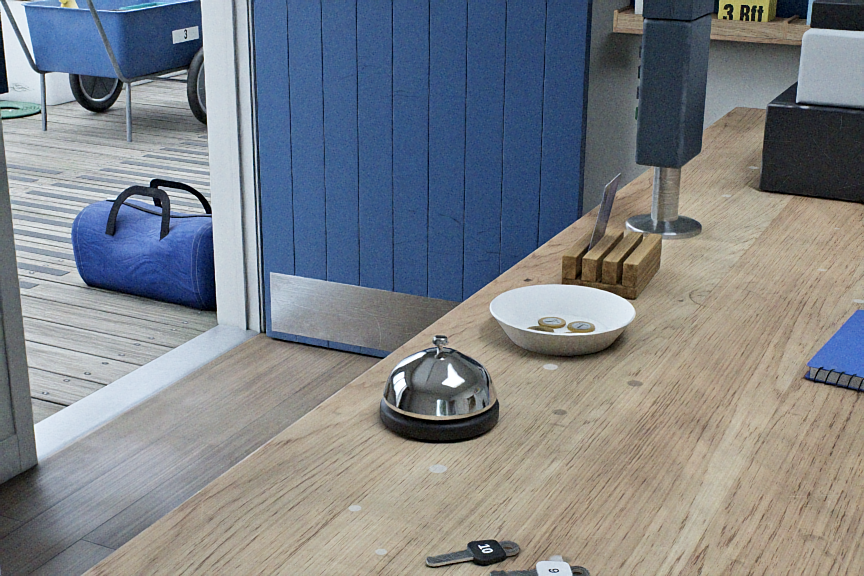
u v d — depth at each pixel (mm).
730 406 932
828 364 978
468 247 3202
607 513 782
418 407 869
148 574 714
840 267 1240
